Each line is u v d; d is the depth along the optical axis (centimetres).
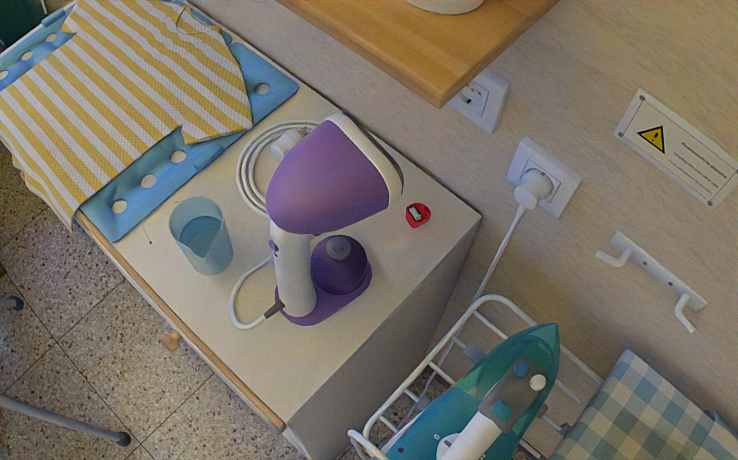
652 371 72.4
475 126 74.8
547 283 87.7
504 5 47.0
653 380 71.7
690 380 76.1
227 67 96.9
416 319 99.3
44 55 99.3
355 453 150.3
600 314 82.7
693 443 67.6
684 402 70.2
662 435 68.3
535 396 57.3
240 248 82.9
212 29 101.3
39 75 96.5
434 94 43.1
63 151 88.5
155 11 103.4
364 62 82.4
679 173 54.6
